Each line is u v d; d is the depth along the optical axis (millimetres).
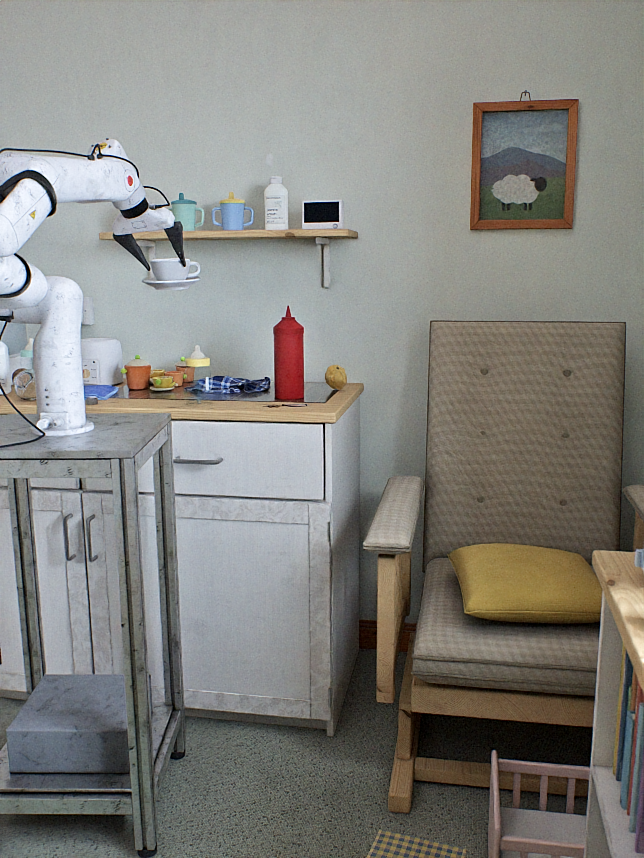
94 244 2498
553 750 2033
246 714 2169
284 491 1974
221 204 2288
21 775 1700
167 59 2348
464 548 1981
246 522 2007
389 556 1751
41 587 2148
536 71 2182
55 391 1619
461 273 2322
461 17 2189
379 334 2398
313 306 2416
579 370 2167
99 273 2513
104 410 2015
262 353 2472
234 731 2128
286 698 2082
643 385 2294
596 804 1329
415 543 2505
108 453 1494
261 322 2454
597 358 2152
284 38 2280
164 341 2520
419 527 2493
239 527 2013
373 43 2241
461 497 2209
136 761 1620
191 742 2079
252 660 2080
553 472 2163
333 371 2206
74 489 2094
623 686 1243
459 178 2272
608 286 2259
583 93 2173
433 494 2228
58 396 1622
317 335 2431
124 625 1562
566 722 1720
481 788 1887
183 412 1979
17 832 1744
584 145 2198
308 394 2180
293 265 2402
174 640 1940
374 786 1898
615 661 1275
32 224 1356
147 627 2115
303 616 2030
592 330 2160
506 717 1742
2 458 1498
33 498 2095
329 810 1814
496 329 2203
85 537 2091
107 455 1495
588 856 1350
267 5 2270
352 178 2323
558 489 2166
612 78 2153
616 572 1178
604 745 1306
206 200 2410
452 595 1938
